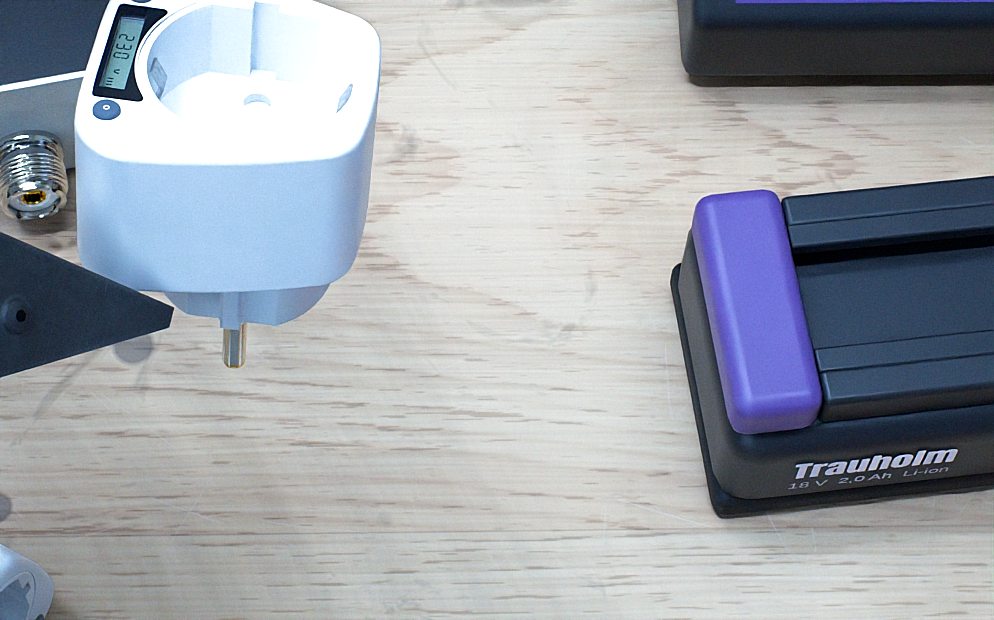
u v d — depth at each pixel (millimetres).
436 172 712
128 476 662
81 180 436
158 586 646
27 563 606
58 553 650
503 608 646
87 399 673
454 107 723
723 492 652
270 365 680
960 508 664
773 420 615
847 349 623
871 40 706
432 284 694
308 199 437
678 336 687
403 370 680
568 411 675
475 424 672
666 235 703
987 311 643
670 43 736
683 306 675
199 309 468
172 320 686
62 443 666
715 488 654
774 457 627
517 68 731
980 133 724
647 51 735
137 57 443
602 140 719
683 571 652
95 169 429
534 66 731
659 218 706
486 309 690
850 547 657
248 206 435
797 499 654
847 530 660
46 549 651
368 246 699
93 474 662
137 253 442
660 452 670
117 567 649
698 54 711
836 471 638
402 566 651
